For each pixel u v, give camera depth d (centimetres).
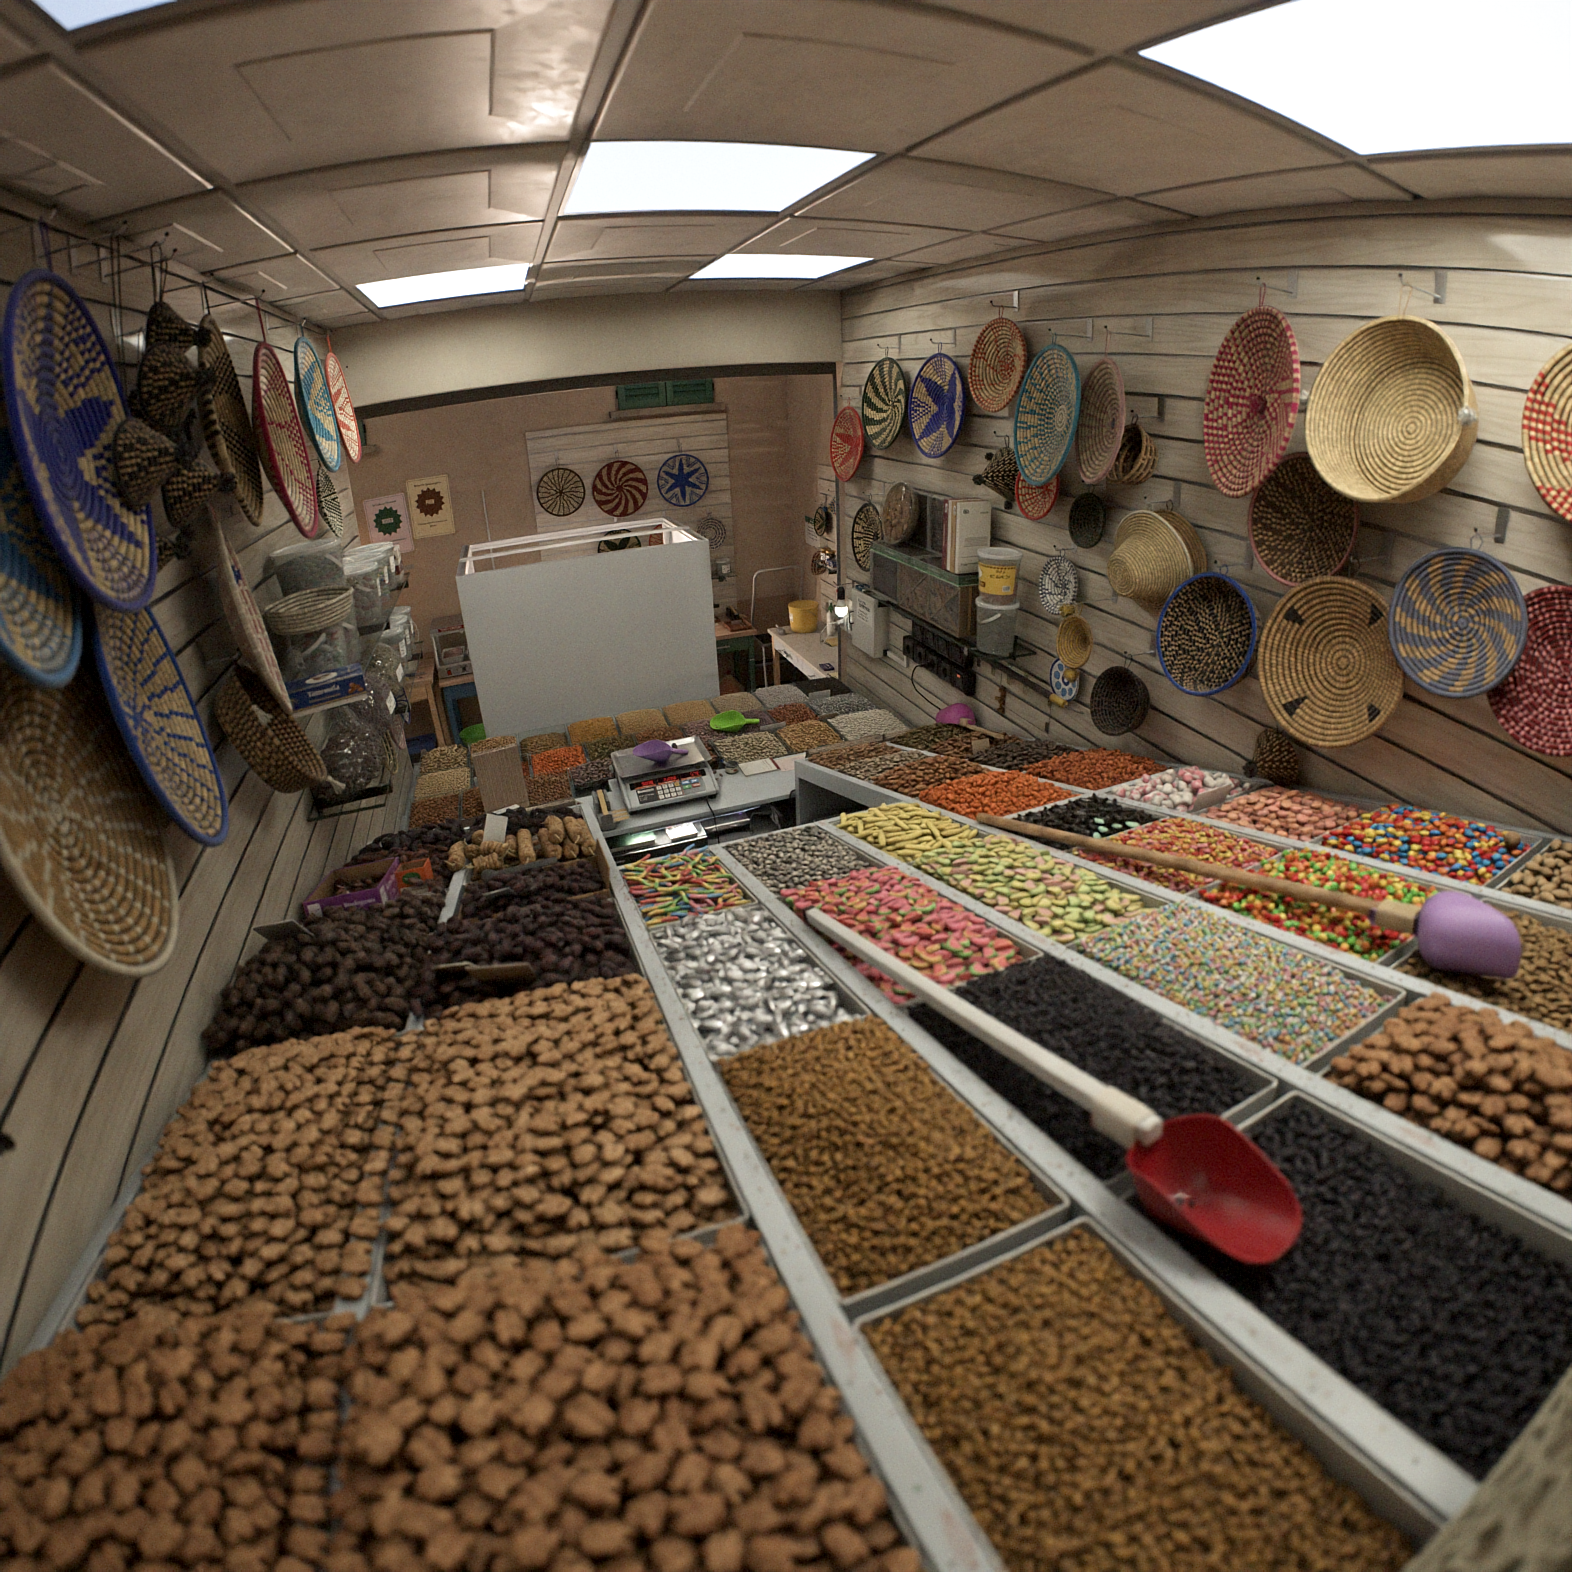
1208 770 188.1
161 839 93.0
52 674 60.1
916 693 344.1
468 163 107.1
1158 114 88.9
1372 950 88.5
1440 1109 54.6
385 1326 45.8
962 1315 50.2
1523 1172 43.8
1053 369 197.6
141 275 101.8
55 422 69.0
